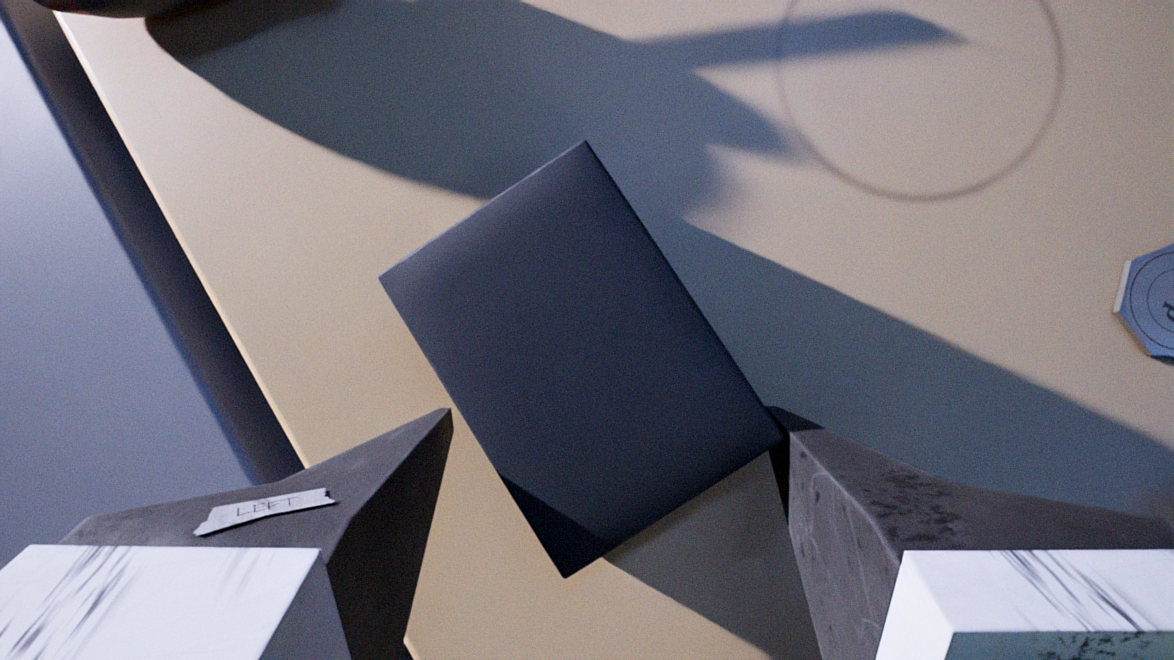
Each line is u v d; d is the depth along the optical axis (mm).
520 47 148
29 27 164
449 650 141
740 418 114
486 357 118
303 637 69
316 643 72
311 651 70
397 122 149
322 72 151
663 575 138
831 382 139
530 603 140
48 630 63
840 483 91
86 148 157
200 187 151
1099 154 138
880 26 143
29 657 60
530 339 118
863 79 142
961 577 67
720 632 137
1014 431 135
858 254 140
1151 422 134
